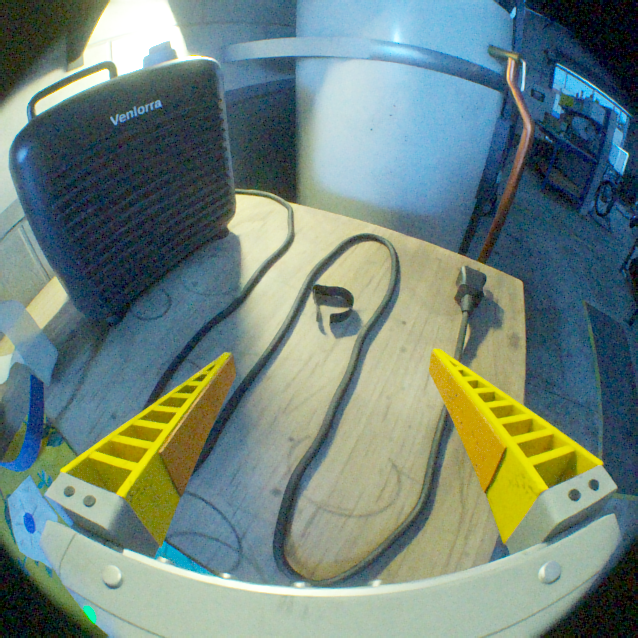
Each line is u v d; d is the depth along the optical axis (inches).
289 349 9.80
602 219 115.01
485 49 10.48
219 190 11.14
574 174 115.49
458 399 4.60
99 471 2.84
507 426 3.39
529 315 59.64
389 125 16.03
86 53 6.52
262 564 5.64
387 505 6.73
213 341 9.90
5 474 5.27
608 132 66.46
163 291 11.35
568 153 122.37
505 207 16.59
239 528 6.24
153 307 10.81
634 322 56.91
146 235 9.19
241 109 20.80
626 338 55.10
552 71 155.00
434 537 6.05
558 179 108.76
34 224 5.52
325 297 11.28
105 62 5.31
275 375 9.18
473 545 5.73
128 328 10.12
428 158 17.33
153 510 2.75
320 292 11.22
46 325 10.02
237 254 12.82
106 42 7.07
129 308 10.74
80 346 9.46
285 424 8.20
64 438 7.04
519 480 2.53
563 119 108.64
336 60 13.90
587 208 104.86
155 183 8.33
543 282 67.86
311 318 10.63
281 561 5.54
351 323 10.54
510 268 70.33
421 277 12.18
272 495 6.89
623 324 59.35
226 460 7.43
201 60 6.98
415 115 15.04
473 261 13.14
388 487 7.06
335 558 5.83
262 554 5.83
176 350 9.61
